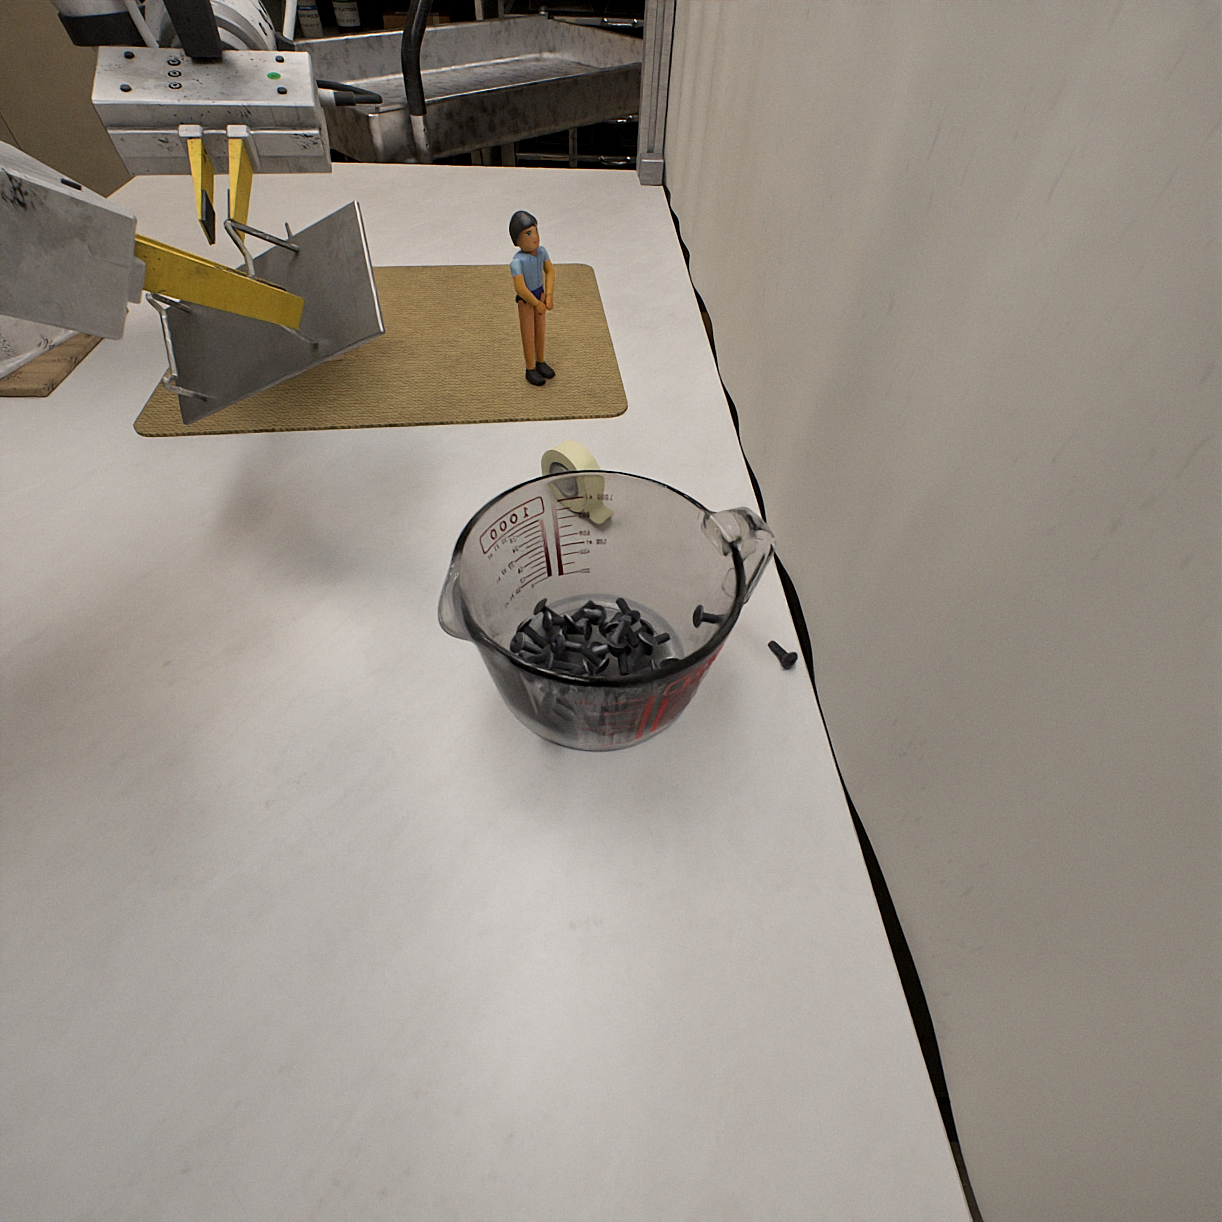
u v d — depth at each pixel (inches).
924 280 11.38
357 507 19.95
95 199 8.79
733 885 12.95
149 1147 10.04
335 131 45.01
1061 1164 8.20
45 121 76.06
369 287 14.00
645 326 28.44
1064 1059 8.27
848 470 14.67
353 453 21.72
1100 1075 7.67
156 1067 10.70
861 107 13.46
